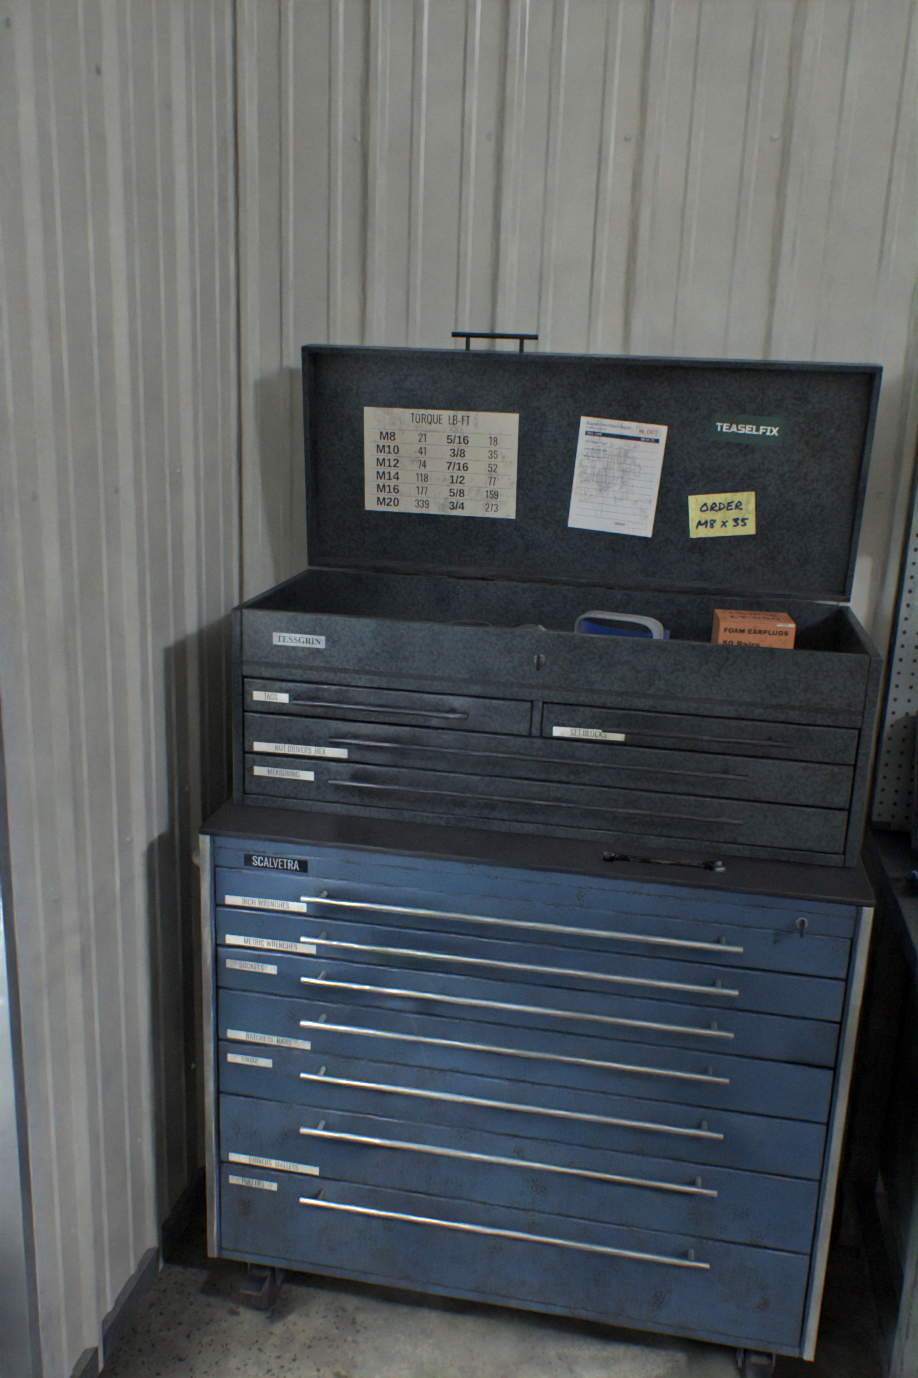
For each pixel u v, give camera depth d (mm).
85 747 1952
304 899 1975
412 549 2428
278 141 2318
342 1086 2093
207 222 2264
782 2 2104
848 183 2155
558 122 2215
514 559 2395
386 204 2310
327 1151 2132
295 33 2264
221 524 2450
